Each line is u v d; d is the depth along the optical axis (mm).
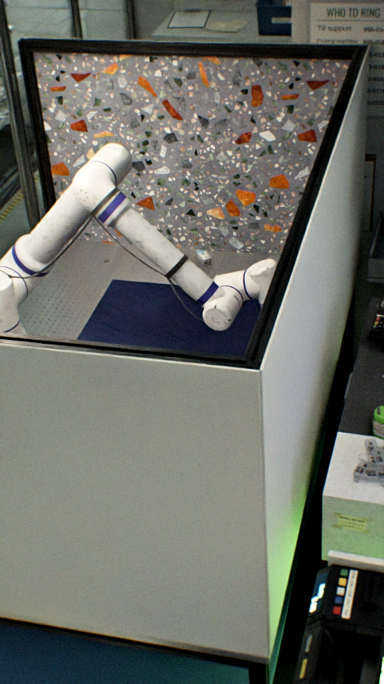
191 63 3672
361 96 3355
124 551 2359
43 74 3854
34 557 2457
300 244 2364
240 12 6107
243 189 3902
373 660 2236
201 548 2284
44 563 2460
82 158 4014
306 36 3613
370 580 2303
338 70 3545
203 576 2335
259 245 4023
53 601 2533
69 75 3827
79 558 2415
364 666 2225
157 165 3942
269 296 2184
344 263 3337
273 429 2167
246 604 2349
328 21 3561
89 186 3099
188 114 3787
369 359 2937
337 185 2924
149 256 3169
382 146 3768
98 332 3650
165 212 4052
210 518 2222
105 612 2504
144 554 2346
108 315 3740
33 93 3865
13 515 2390
